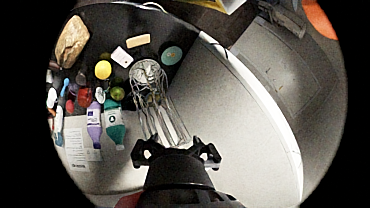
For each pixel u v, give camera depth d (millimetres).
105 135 336
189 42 402
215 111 388
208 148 164
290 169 141
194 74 459
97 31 130
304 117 936
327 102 437
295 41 920
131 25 206
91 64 189
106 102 346
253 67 1709
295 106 1112
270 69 1457
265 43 1430
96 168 168
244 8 1134
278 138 209
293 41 956
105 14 109
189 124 515
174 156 85
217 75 369
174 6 789
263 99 290
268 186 185
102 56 209
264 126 249
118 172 253
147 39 263
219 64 358
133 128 486
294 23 602
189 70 482
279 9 684
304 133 761
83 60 148
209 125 415
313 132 536
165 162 74
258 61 1615
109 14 121
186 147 560
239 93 311
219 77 364
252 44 1640
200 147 154
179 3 778
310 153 344
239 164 307
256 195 209
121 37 215
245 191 260
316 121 594
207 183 57
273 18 976
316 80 695
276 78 1388
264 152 239
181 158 83
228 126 348
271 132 230
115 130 302
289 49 1077
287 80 1222
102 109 376
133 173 305
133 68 334
